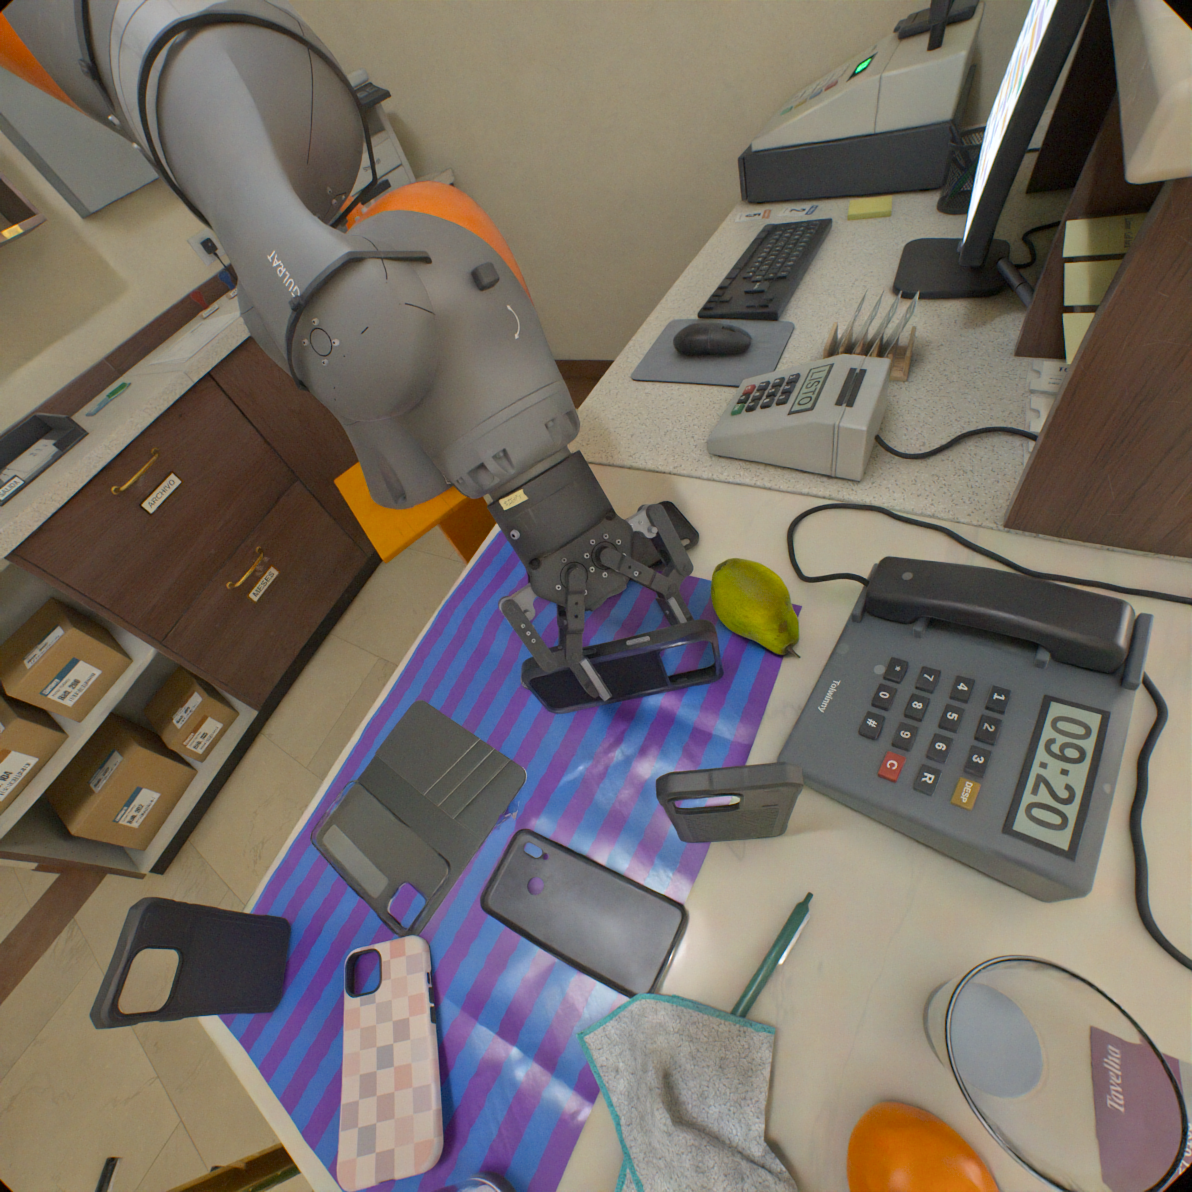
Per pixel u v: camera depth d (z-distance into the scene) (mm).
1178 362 293
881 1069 276
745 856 372
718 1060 290
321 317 254
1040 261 660
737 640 474
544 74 1299
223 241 271
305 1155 330
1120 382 315
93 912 1404
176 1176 960
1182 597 364
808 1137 268
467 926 397
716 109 1203
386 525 904
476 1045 343
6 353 1192
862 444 489
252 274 260
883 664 388
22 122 1079
